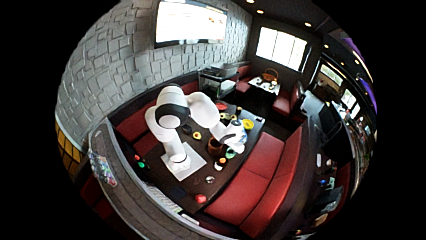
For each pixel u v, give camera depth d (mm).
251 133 1144
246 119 1233
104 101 644
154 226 181
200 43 1360
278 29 1650
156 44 758
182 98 357
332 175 569
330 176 573
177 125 328
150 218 223
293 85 2529
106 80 556
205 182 722
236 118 1234
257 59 2848
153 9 356
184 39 989
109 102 715
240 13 1315
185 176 726
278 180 745
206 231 240
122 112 834
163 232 162
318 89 4237
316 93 4495
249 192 861
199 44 1352
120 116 826
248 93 3118
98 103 573
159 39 734
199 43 1336
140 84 1005
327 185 483
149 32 621
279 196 509
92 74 353
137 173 549
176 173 733
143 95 1000
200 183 711
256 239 174
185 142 973
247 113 1389
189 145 974
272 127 2234
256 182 953
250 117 1337
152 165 757
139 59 780
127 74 767
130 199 275
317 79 4239
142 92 1037
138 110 1022
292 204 322
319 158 843
